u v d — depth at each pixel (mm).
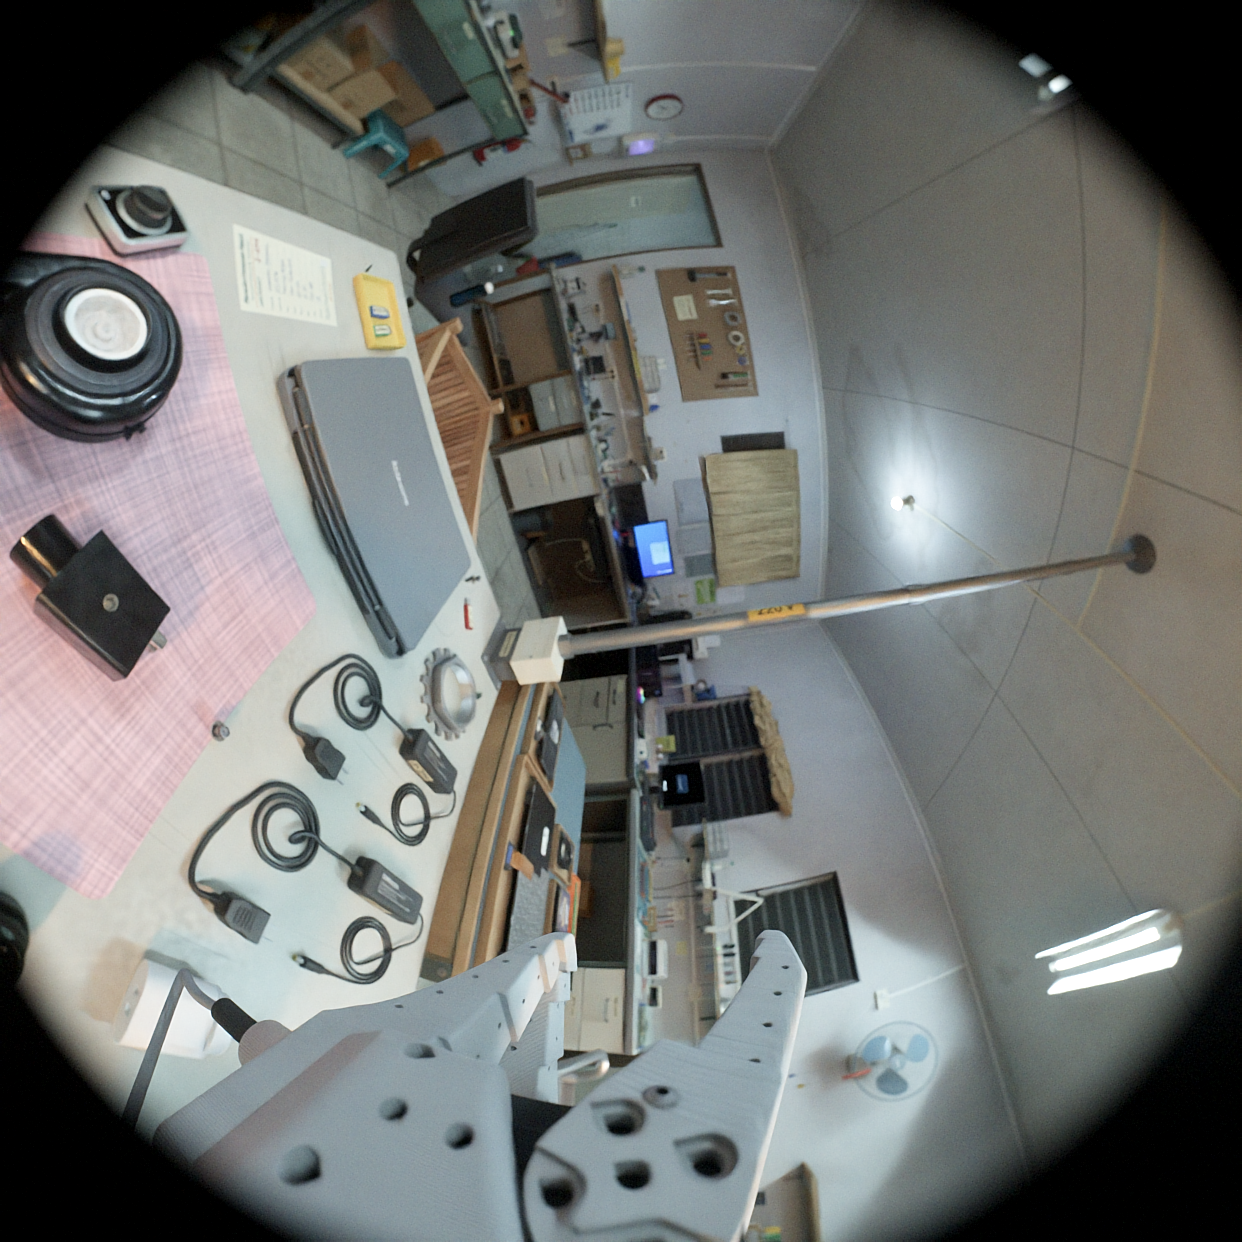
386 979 230
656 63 621
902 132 507
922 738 2035
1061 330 487
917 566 1986
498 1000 50
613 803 2290
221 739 161
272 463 237
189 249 86
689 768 2580
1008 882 964
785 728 2976
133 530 110
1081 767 700
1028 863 872
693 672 3777
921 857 1705
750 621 641
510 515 2928
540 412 2421
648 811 2027
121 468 95
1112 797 523
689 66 634
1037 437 796
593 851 2432
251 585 218
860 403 2153
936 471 1569
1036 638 1010
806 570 3664
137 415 86
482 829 480
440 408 1417
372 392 339
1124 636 544
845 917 1598
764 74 628
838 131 786
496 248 804
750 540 3460
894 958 1253
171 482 136
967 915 1192
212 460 170
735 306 2336
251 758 194
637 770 2164
